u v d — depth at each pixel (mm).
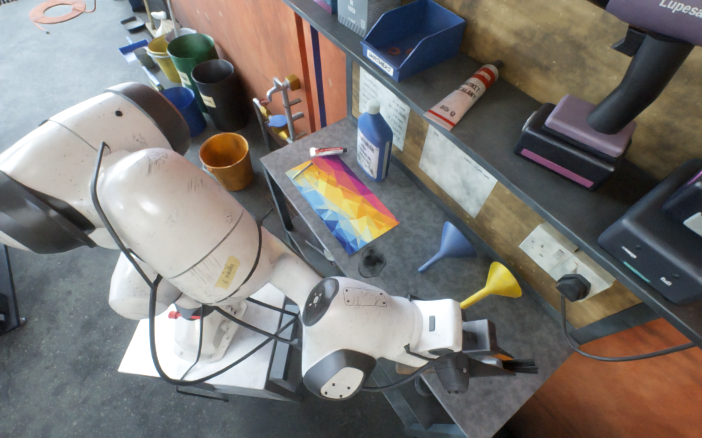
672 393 633
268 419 1409
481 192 747
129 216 291
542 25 466
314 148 1005
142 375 895
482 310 765
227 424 1398
